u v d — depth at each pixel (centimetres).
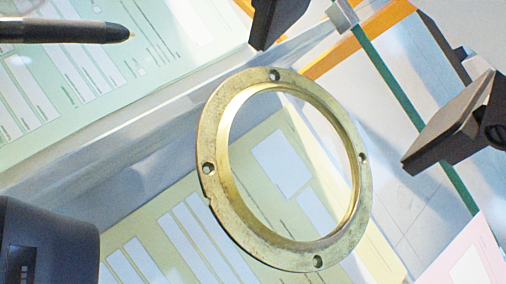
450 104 15.3
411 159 15.1
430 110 188.6
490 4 8.2
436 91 196.3
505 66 9.2
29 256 10.4
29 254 10.4
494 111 11.2
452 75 209.1
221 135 23.0
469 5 8.6
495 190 196.4
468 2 8.6
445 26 9.6
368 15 187.7
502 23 8.4
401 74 185.9
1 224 10.6
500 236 187.0
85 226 12.5
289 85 26.8
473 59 131.6
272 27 15.4
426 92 191.6
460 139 12.5
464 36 9.4
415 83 189.3
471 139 12.2
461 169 186.4
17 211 11.2
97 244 12.4
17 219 10.9
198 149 22.1
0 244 10.3
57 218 11.8
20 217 11.0
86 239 12.1
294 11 16.3
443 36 150.4
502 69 9.3
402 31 198.0
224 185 22.2
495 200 193.7
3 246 10.3
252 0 15.9
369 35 78.2
